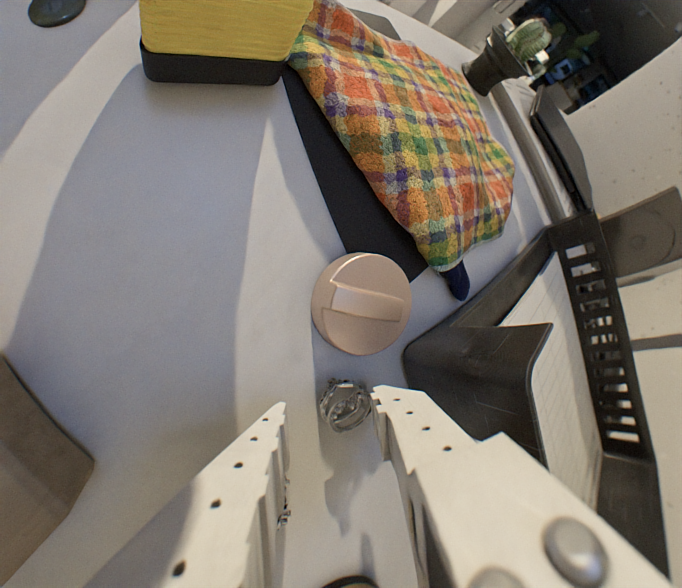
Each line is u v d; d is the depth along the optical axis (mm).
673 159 322
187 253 61
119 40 78
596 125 512
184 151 79
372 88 138
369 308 69
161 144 74
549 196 257
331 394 52
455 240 112
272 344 59
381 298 74
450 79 248
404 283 90
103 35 72
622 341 109
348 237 99
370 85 139
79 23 65
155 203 63
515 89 360
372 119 122
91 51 66
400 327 77
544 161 271
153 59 68
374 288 82
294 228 90
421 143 132
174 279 54
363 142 116
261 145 101
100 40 71
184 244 62
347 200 110
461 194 129
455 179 133
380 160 115
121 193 56
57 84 51
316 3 156
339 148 124
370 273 85
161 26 60
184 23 65
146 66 70
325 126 126
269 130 108
